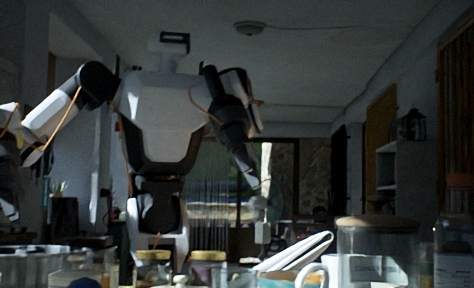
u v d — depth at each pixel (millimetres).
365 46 6206
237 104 1678
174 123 2093
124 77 2097
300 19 5348
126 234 6726
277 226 11766
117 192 8013
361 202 9662
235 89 1715
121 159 8031
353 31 5682
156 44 2118
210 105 1714
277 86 8399
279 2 4912
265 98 9367
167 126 2088
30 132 2010
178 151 2117
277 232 11751
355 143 9740
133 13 5274
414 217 4795
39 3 4368
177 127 2097
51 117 2018
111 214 6283
